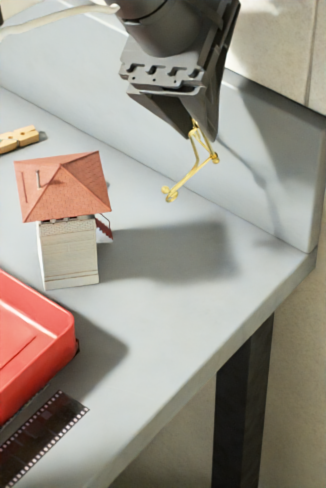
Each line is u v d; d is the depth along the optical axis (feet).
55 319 3.907
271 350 4.789
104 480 3.715
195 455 5.626
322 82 3.780
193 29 3.545
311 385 4.761
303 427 4.960
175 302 4.074
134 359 3.926
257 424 4.798
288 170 4.018
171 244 4.237
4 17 3.028
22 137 4.521
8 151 4.525
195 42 3.559
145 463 5.970
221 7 3.595
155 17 3.438
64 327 3.901
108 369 3.901
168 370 3.899
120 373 3.892
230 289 4.110
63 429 3.758
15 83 4.674
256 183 4.153
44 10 4.314
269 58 3.860
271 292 4.105
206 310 4.053
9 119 4.634
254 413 4.713
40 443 3.726
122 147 4.494
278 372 4.846
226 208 4.328
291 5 3.677
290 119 3.875
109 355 3.936
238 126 4.043
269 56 3.855
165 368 3.904
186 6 3.499
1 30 3.025
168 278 4.140
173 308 4.058
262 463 5.310
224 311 4.050
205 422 5.404
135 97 3.697
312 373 4.712
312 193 4.011
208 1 3.603
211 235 4.263
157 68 3.601
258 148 4.045
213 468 5.022
